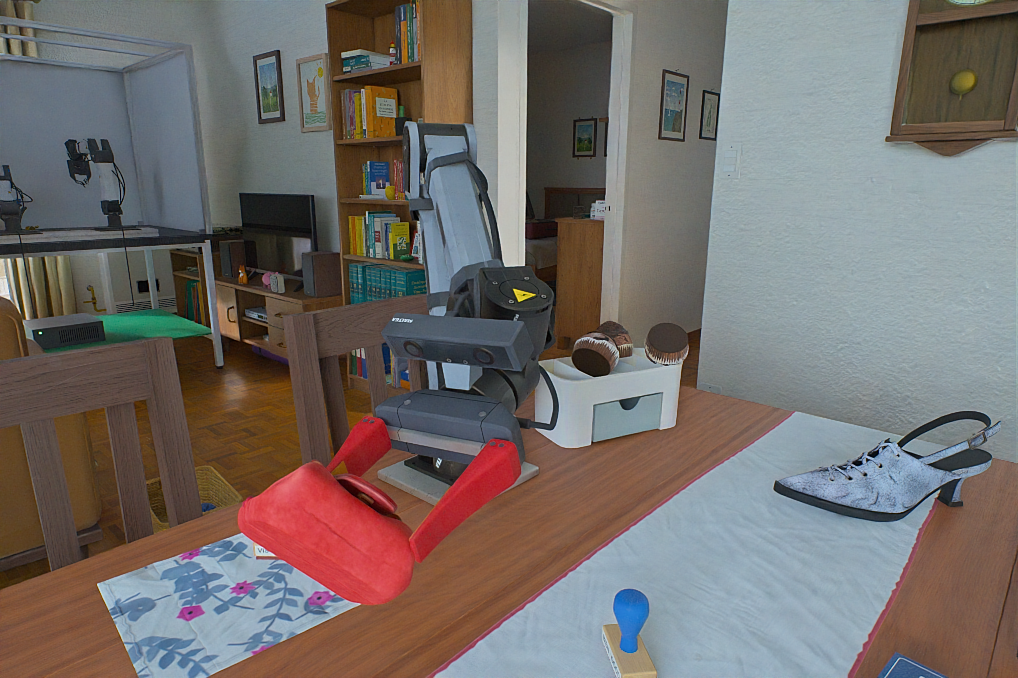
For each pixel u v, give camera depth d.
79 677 0.482
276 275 3.653
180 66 3.618
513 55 2.863
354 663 0.498
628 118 3.609
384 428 0.514
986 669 0.496
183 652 0.507
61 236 3.216
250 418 3.099
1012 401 1.780
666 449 0.904
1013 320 1.746
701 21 4.033
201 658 0.501
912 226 1.865
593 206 4.104
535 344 0.533
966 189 1.764
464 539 0.672
